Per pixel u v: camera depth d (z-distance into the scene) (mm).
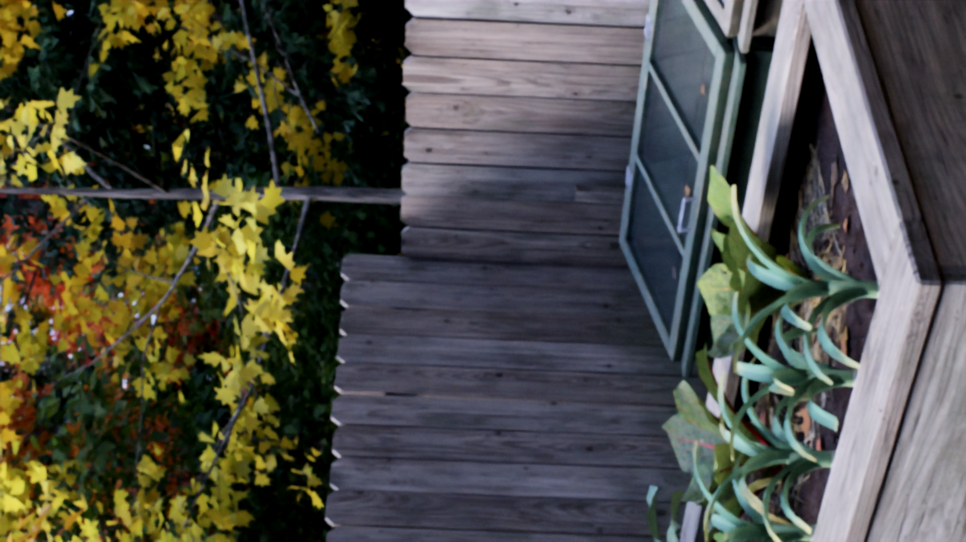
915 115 2570
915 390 2395
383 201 12807
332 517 5102
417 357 5667
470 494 5205
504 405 5512
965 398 2405
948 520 2581
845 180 3027
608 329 5827
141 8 13599
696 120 4918
